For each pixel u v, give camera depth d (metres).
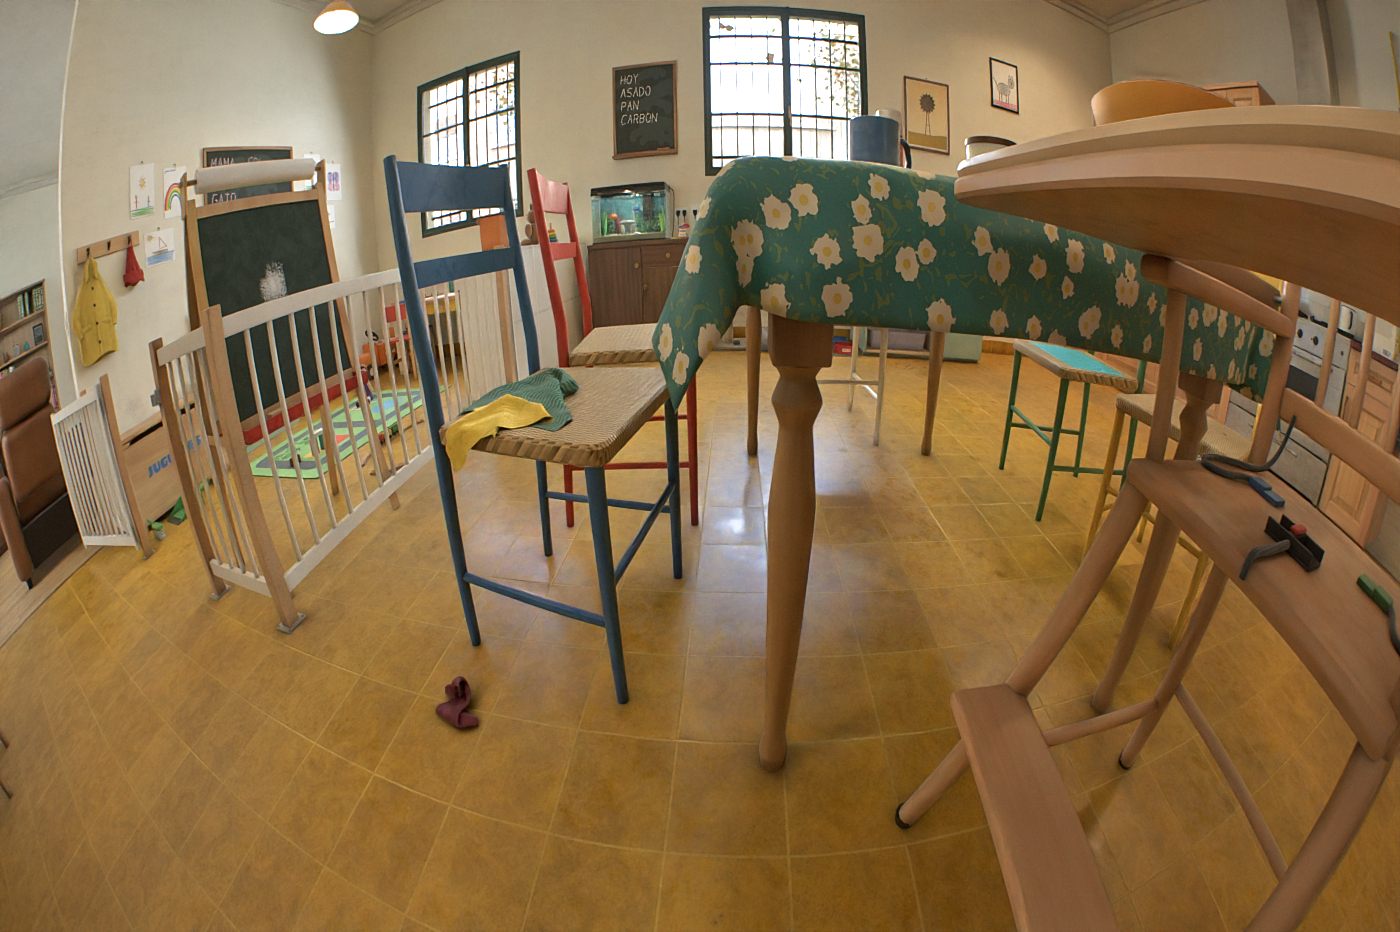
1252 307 0.223
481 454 1.950
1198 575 0.665
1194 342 0.359
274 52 1.892
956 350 3.248
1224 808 0.361
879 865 0.558
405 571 1.203
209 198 1.666
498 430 0.753
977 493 1.525
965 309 0.387
